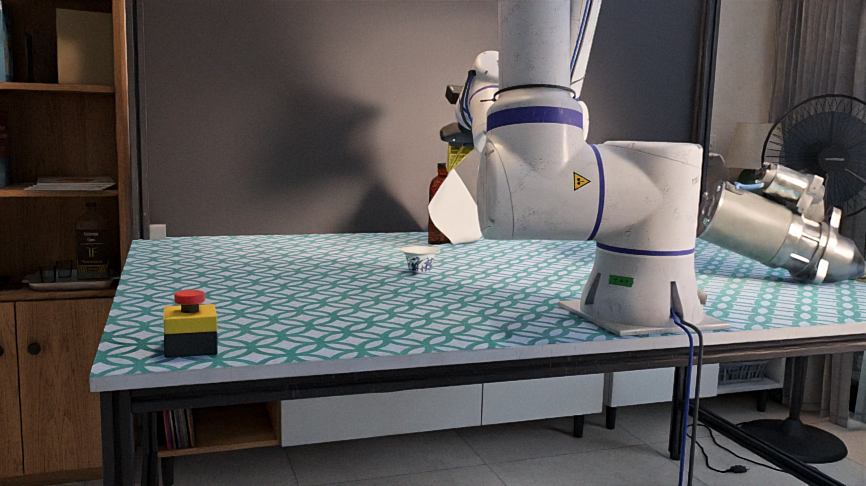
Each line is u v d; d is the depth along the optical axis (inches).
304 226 83.88
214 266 64.80
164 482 91.24
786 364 121.27
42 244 94.40
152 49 76.47
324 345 43.02
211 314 40.71
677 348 47.78
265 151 81.38
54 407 87.16
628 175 47.02
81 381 87.66
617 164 47.27
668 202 47.18
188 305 40.83
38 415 86.75
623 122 94.09
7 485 89.44
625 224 47.68
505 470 98.02
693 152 47.34
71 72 87.06
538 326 48.30
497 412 101.54
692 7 94.63
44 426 87.13
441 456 101.62
